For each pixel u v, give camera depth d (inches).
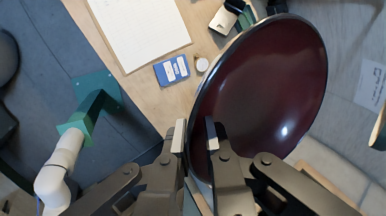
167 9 12.64
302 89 4.12
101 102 36.87
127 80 14.80
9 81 27.47
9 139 33.57
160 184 2.09
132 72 14.50
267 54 3.58
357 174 11.49
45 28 27.07
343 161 15.67
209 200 29.32
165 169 2.37
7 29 20.63
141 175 2.49
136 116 48.91
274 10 14.55
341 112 14.73
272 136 5.29
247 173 2.10
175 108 18.11
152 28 13.13
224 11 13.72
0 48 16.92
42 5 23.38
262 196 2.09
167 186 2.03
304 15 13.11
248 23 15.92
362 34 5.78
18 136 35.10
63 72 34.81
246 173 2.11
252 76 4.06
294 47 3.13
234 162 2.17
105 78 39.87
